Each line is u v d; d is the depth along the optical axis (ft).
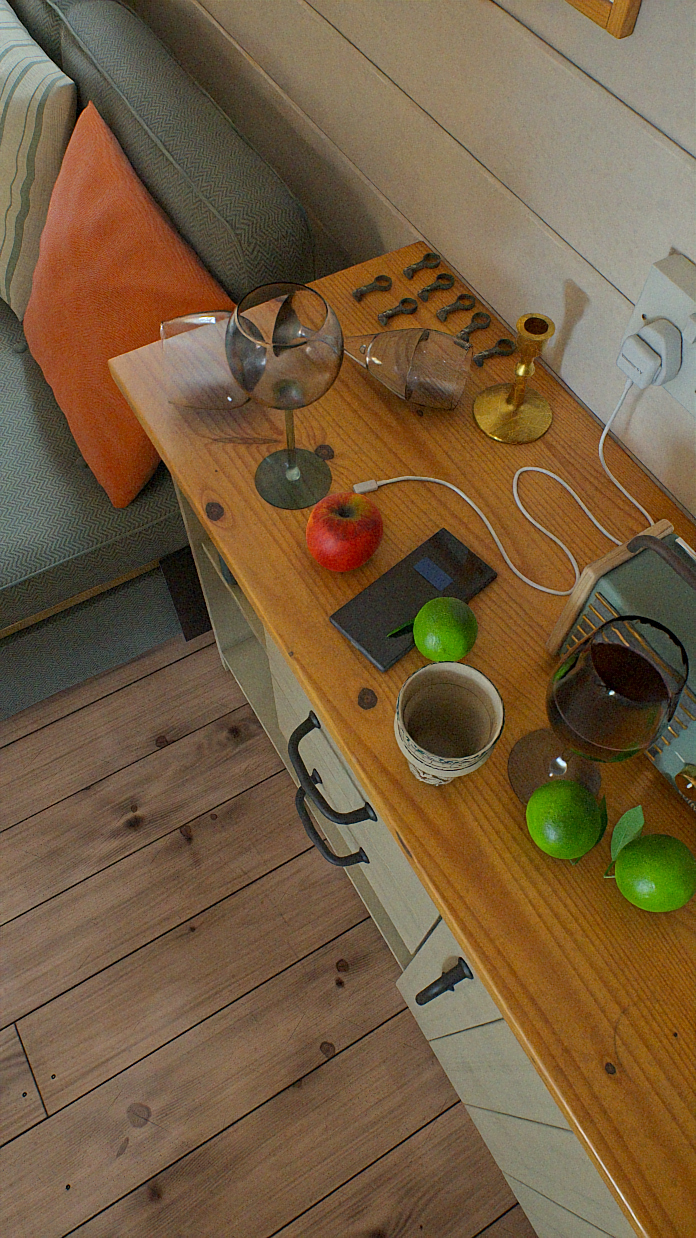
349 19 3.117
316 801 2.600
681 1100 1.883
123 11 3.951
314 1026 4.289
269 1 3.574
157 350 3.012
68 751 4.994
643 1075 1.906
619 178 2.319
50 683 4.840
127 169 3.641
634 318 2.362
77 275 3.716
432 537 2.592
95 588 4.416
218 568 3.948
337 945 4.483
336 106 3.478
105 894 4.595
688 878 1.953
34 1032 4.254
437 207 3.162
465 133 2.818
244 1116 4.147
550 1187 2.811
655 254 2.328
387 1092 4.152
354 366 2.990
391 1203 3.928
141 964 4.421
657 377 2.288
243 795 4.880
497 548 2.614
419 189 3.214
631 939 2.050
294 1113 4.100
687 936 2.056
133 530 4.143
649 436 2.690
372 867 3.114
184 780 4.918
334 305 3.144
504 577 2.561
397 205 3.408
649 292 2.269
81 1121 4.068
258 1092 4.141
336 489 2.716
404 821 2.184
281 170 4.230
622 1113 1.869
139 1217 3.885
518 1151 3.077
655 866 1.958
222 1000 4.342
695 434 2.505
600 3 2.061
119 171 3.621
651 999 1.985
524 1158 3.026
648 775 2.258
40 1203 3.904
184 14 4.424
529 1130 2.677
